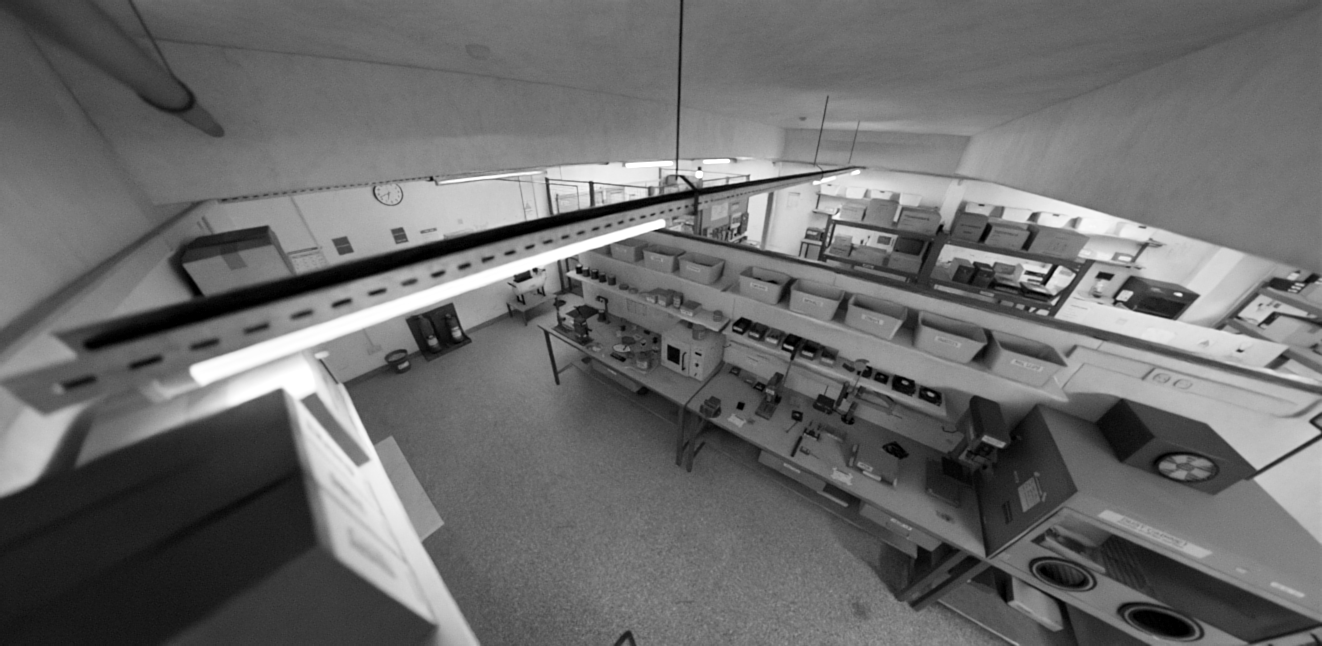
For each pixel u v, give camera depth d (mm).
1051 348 1379
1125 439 1205
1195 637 997
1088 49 1002
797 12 966
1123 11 735
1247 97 694
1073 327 1340
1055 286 4585
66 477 249
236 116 1145
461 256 567
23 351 327
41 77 727
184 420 386
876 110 2966
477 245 696
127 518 224
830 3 887
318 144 1378
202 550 210
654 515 2462
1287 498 1083
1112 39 902
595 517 2434
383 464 1770
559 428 3229
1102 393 1357
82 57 249
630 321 3431
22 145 547
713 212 5231
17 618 164
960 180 4887
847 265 6842
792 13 976
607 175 6016
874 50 1271
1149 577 1297
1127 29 826
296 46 1139
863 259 3597
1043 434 1390
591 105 2563
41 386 251
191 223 1241
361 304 461
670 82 2195
